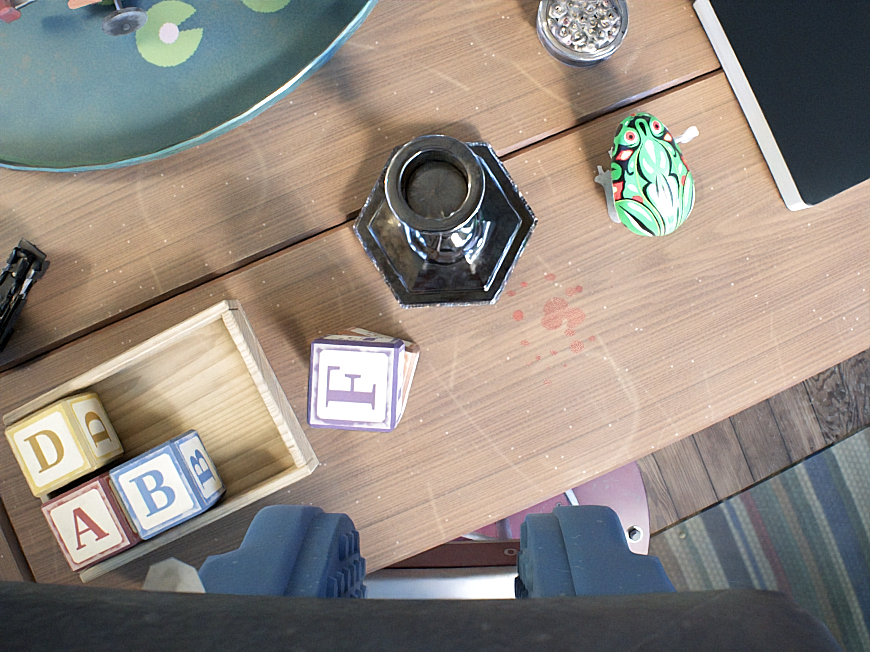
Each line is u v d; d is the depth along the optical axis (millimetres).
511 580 516
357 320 462
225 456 449
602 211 472
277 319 460
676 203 442
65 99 457
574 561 77
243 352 431
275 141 466
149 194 461
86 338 456
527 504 461
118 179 461
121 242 459
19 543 450
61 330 454
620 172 440
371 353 378
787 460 1232
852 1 458
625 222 456
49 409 405
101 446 421
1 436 449
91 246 458
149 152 458
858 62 456
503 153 474
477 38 474
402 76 471
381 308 463
